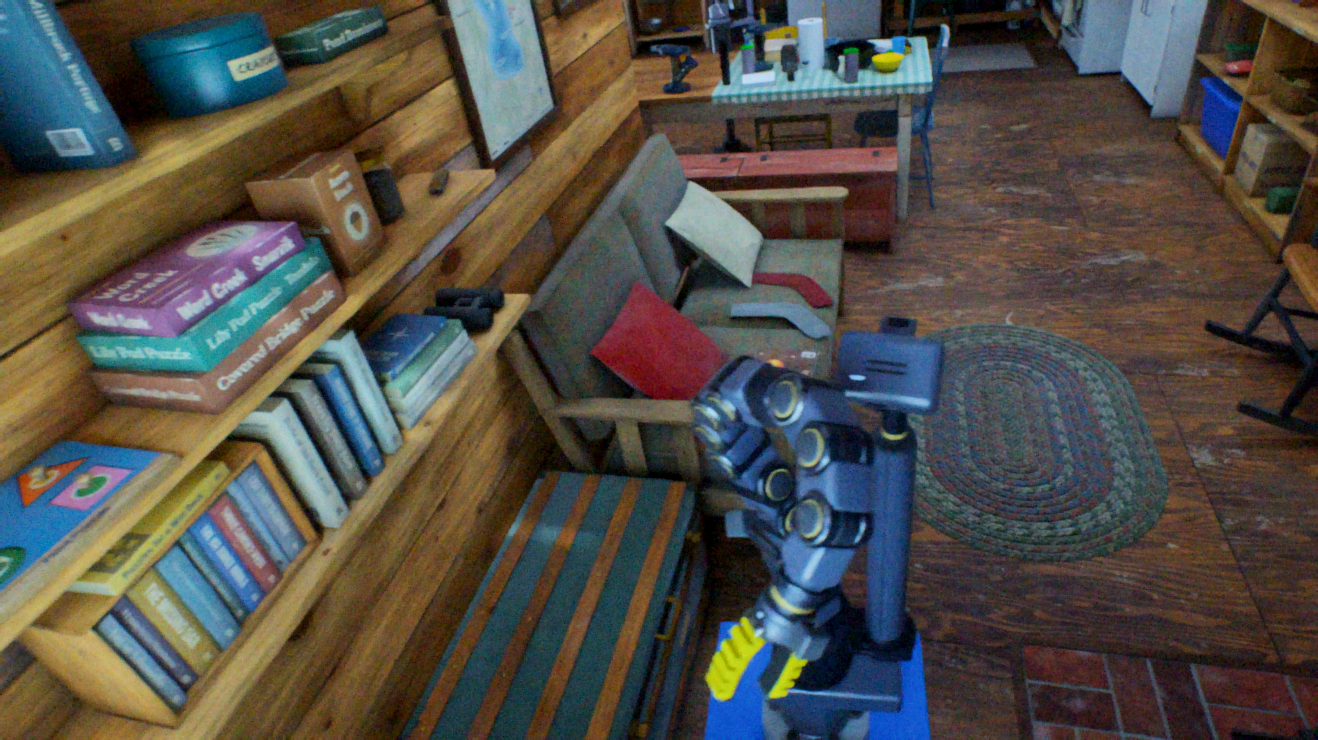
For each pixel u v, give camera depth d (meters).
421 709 1.525
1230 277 3.114
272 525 1.048
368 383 1.209
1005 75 5.706
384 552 1.534
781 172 3.554
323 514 1.134
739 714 1.164
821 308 2.604
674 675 1.799
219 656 0.965
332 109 1.355
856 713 1.086
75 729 0.915
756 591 2.166
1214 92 3.804
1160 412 2.524
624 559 1.780
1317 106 3.125
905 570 0.936
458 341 1.454
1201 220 3.529
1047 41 6.308
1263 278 3.075
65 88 0.750
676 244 2.788
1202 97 4.134
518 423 2.097
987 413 2.636
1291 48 3.294
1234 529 2.102
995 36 6.649
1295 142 3.262
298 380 1.094
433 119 1.661
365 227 1.219
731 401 0.713
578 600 1.699
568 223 2.389
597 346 2.073
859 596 2.102
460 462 1.809
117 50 0.969
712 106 3.822
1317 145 2.858
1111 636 1.894
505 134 1.960
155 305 0.857
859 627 1.048
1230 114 3.678
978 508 2.295
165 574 0.885
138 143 0.873
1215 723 1.681
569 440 2.107
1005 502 2.298
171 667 0.903
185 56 0.912
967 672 1.872
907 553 0.920
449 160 1.738
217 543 0.960
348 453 1.167
